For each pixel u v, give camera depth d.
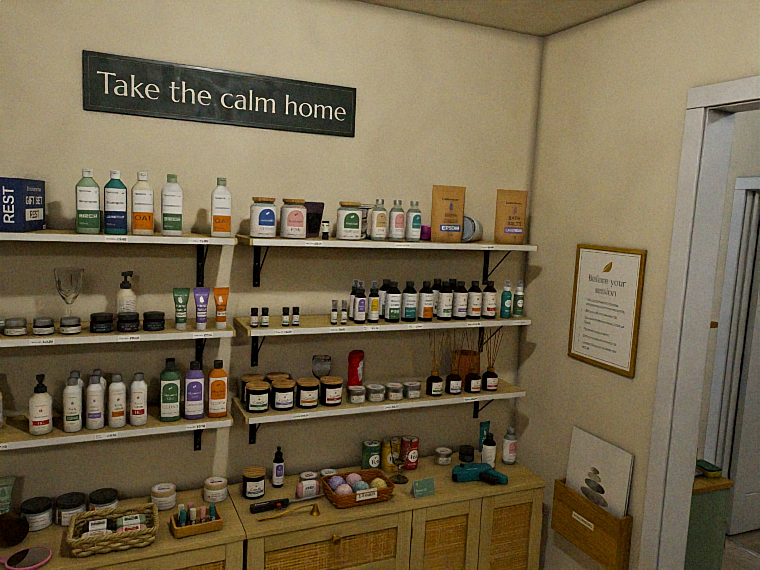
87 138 1.967
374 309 2.225
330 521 2.073
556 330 2.554
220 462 2.283
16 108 1.880
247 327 2.053
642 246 2.149
